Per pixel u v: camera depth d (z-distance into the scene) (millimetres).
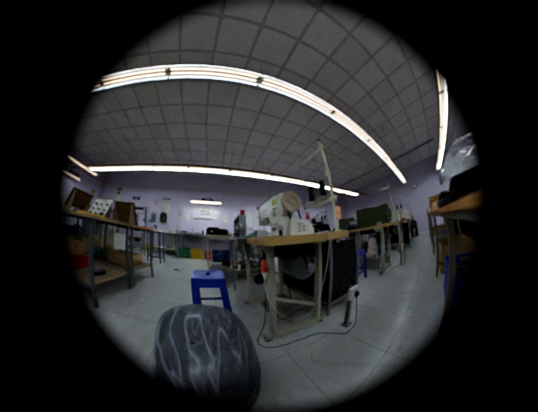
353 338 373
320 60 1074
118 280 611
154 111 1525
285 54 1043
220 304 991
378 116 1945
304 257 710
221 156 3888
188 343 199
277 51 992
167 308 630
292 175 5537
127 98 853
